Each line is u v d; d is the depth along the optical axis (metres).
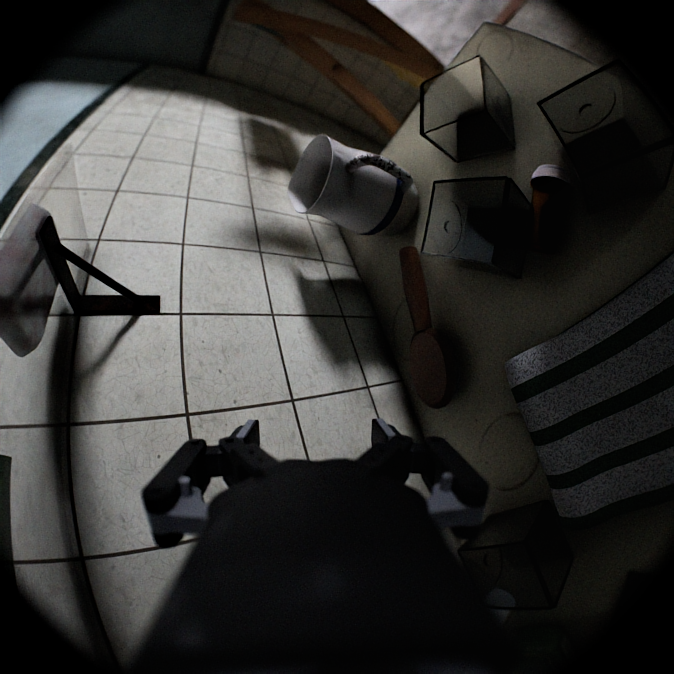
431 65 0.816
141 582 0.119
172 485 0.080
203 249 0.300
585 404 0.156
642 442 0.113
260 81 0.776
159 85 0.480
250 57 0.672
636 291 0.124
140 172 0.303
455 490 0.089
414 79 0.509
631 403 0.125
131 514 0.143
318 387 0.291
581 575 0.136
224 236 0.329
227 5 0.463
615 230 0.140
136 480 0.158
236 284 0.302
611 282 0.149
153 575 0.126
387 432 0.150
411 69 0.340
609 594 0.106
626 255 0.135
